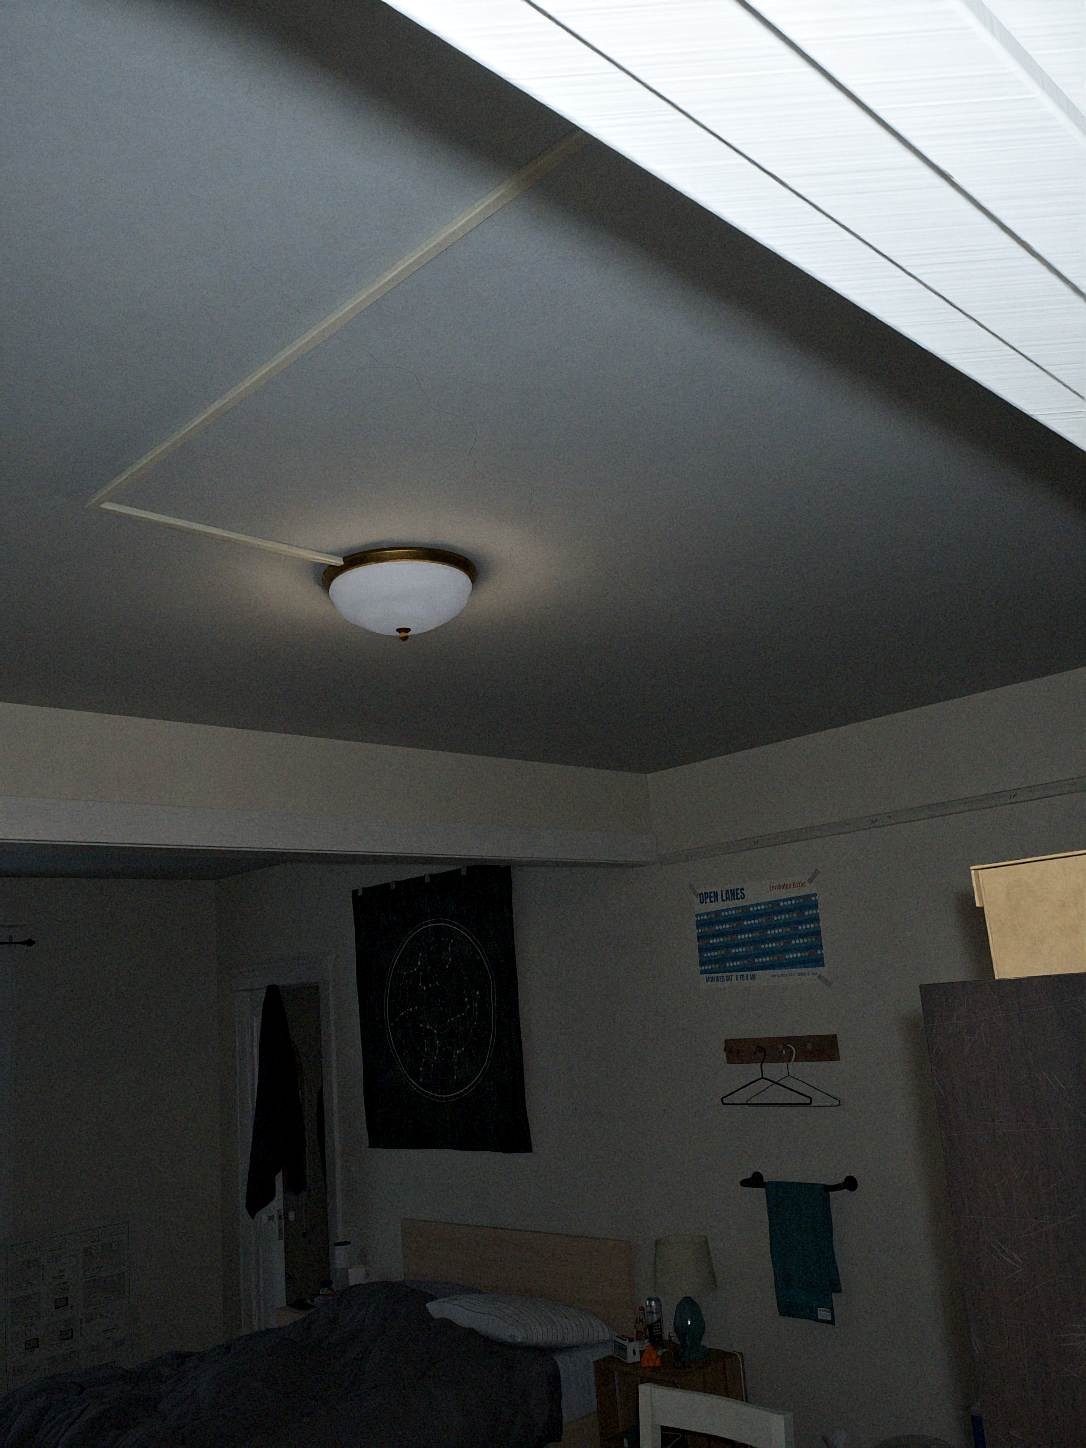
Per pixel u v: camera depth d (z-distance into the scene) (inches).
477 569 99.08
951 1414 151.05
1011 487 91.16
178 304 59.74
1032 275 15.88
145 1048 268.48
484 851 167.57
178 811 136.45
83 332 61.45
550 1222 201.87
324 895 257.09
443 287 60.13
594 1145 196.83
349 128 48.88
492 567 98.91
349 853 152.40
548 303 62.25
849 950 167.80
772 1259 165.61
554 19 11.43
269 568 95.17
